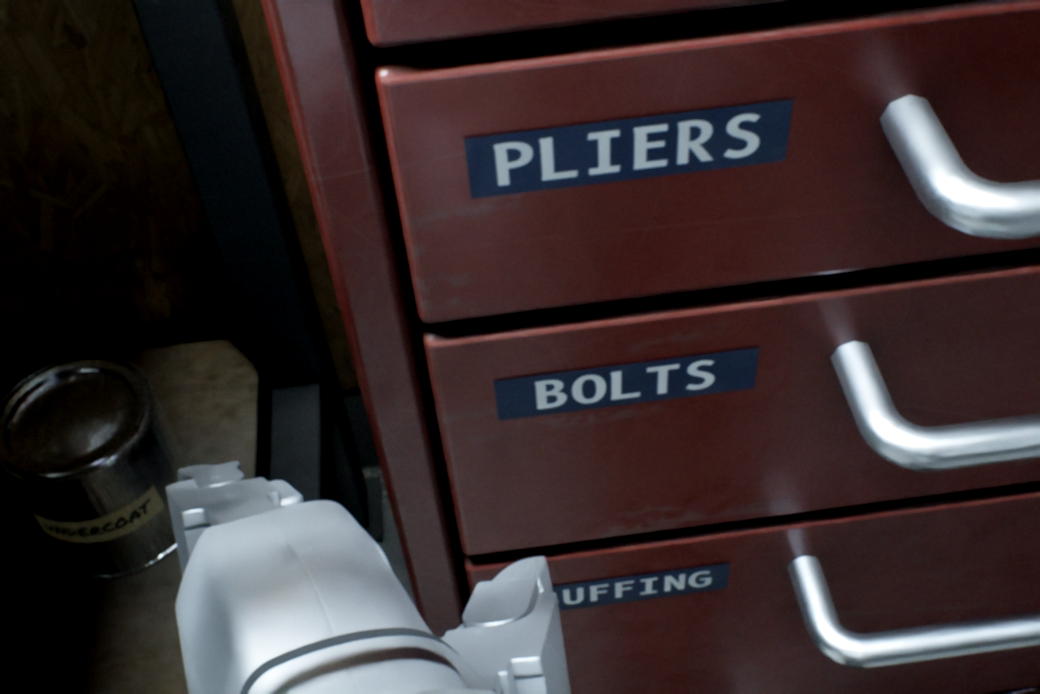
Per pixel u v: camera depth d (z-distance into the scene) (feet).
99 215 2.968
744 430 1.176
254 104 2.572
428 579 1.328
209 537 0.741
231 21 2.420
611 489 1.226
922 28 0.842
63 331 3.254
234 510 0.825
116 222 2.991
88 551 2.636
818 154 0.918
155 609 2.655
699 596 1.416
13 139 2.771
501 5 0.788
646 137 0.884
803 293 1.041
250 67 2.581
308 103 0.836
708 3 0.806
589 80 0.842
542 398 1.100
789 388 1.134
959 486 1.300
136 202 2.951
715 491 1.251
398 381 1.070
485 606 0.831
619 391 1.105
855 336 1.088
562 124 0.868
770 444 1.199
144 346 3.334
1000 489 1.334
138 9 2.288
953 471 1.276
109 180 2.891
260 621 0.635
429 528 1.252
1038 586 1.498
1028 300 1.078
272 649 0.620
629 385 1.100
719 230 0.967
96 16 2.561
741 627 1.487
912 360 1.124
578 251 0.966
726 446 1.193
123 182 2.900
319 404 3.107
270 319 2.961
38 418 2.569
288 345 3.038
